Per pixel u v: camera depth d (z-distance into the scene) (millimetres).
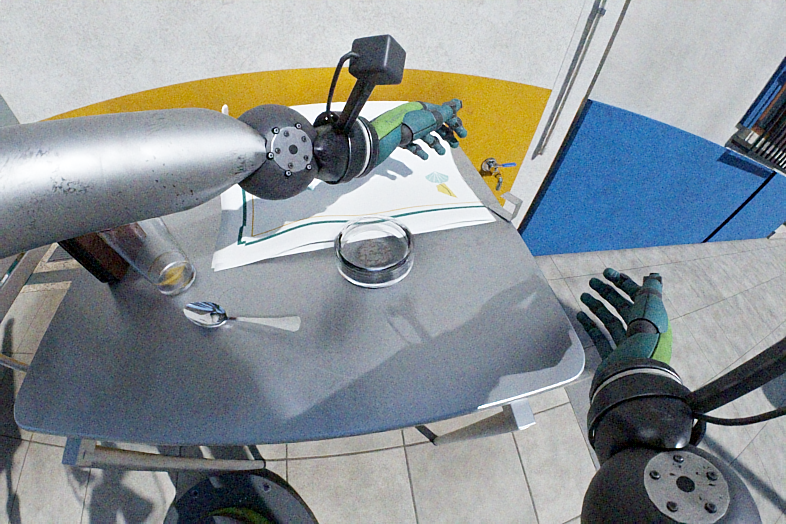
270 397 214
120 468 206
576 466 746
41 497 423
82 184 82
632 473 72
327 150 177
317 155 173
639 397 102
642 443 81
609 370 134
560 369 253
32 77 339
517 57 616
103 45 374
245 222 347
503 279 325
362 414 214
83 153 79
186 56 469
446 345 263
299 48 530
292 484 671
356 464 735
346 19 499
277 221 346
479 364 253
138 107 517
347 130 186
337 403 218
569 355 264
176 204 126
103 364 200
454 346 263
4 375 615
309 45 530
